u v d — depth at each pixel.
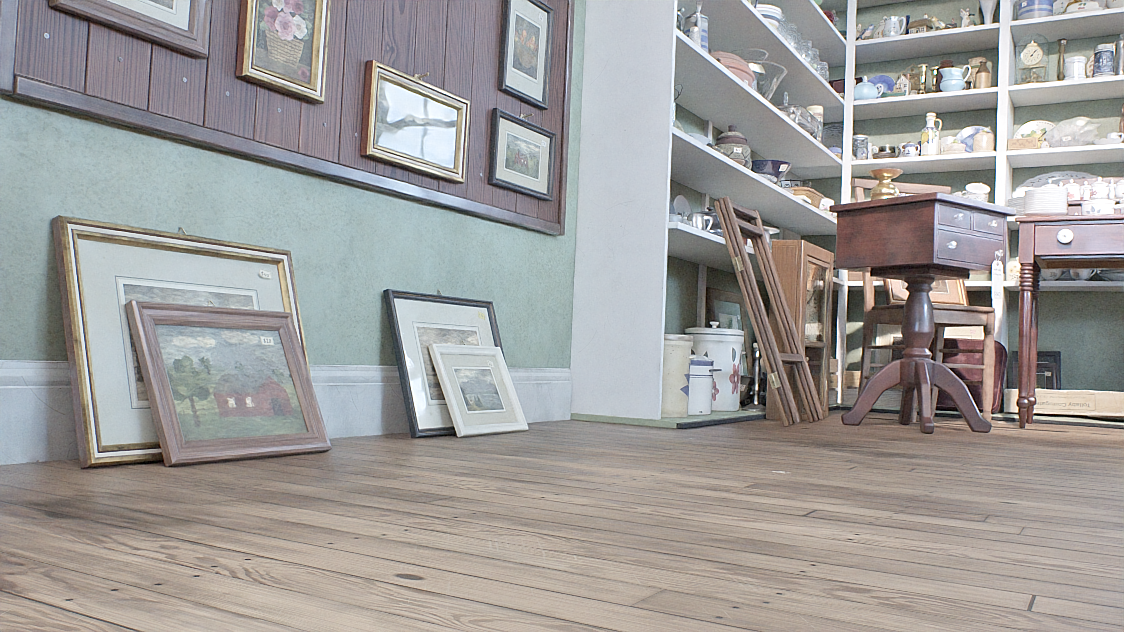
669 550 0.957
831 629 0.698
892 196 3.051
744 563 0.912
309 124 1.846
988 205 2.929
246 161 1.738
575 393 2.776
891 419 3.512
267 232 1.785
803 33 4.248
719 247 3.074
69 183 1.445
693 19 2.983
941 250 2.821
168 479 1.284
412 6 2.108
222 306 1.640
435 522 1.054
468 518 1.088
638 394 2.673
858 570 0.903
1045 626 0.732
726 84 3.168
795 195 3.943
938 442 2.516
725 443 2.207
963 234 2.885
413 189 2.110
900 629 0.706
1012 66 4.192
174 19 1.567
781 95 4.261
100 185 1.489
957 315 3.462
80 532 0.921
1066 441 2.763
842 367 4.315
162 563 0.810
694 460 1.811
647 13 2.726
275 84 1.739
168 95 1.571
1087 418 3.860
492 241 2.430
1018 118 4.270
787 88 4.148
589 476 1.507
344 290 1.966
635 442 2.132
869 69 4.619
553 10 2.585
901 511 1.284
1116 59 3.950
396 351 2.032
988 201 4.314
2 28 1.327
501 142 2.405
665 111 2.679
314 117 1.858
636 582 0.816
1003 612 0.769
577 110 2.800
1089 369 4.073
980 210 2.938
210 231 1.672
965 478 1.708
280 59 1.766
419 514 1.100
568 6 2.698
